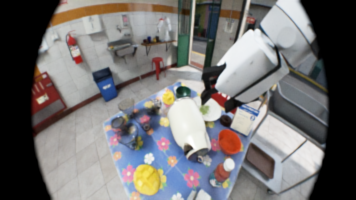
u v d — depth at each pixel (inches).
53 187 26.85
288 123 19.61
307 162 38.84
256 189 34.48
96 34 55.48
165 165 14.99
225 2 69.43
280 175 32.22
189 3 93.01
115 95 75.88
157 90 85.91
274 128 58.88
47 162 33.18
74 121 55.71
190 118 14.11
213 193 12.30
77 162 37.85
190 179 13.66
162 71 116.39
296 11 2.23
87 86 64.91
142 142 17.62
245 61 4.68
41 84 37.68
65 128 50.63
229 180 13.44
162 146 17.31
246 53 4.52
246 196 33.10
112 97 74.46
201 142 12.92
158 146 17.27
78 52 48.56
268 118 66.00
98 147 45.32
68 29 41.14
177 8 92.31
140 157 15.61
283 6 2.65
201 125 14.19
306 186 30.26
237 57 5.04
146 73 102.60
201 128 14.05
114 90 73.35
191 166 15.03
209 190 12.59
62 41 41.15
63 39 41.17
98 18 48.99
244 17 66.33
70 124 53.49
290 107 19.04
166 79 101.52
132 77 92.50
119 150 16.10
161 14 83.97
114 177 36.68
